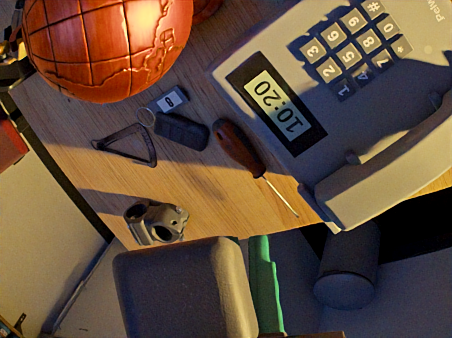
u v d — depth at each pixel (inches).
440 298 54.07
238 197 19.41
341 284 56.08
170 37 9.40
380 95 12.46
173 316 2.57
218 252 2.70
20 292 65.54
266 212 19.45
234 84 12.64
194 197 20.32
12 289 64.14
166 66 10.14
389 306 58.94
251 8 13.93
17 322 61.62
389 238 68.30
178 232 19.84
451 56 11.68
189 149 18.57
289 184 18.05
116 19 8.10
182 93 16.54
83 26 7.91
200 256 2.69
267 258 8.75
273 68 12.34
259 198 19.05
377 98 12.51
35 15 7.95
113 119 18.94
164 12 8.86
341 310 64.02
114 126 19.19
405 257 65.62
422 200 61.66
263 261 8.55
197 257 2.69
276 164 17.62
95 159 21.07
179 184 20.10
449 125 11.22
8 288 63.39
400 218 65.05
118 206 22.83
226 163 18.40
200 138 17.28
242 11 14.09
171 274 2.66
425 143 11.43
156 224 19.83
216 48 15.25
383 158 11.97
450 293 53.61
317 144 13.33
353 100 12.61
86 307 68.35
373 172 12.08
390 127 12.89
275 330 6.33
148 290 2.63
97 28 8.01
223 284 2.63
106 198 22.77
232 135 16.38
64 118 20.03
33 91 19.66
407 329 52.98
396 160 11.74
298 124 13.04
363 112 12.75
